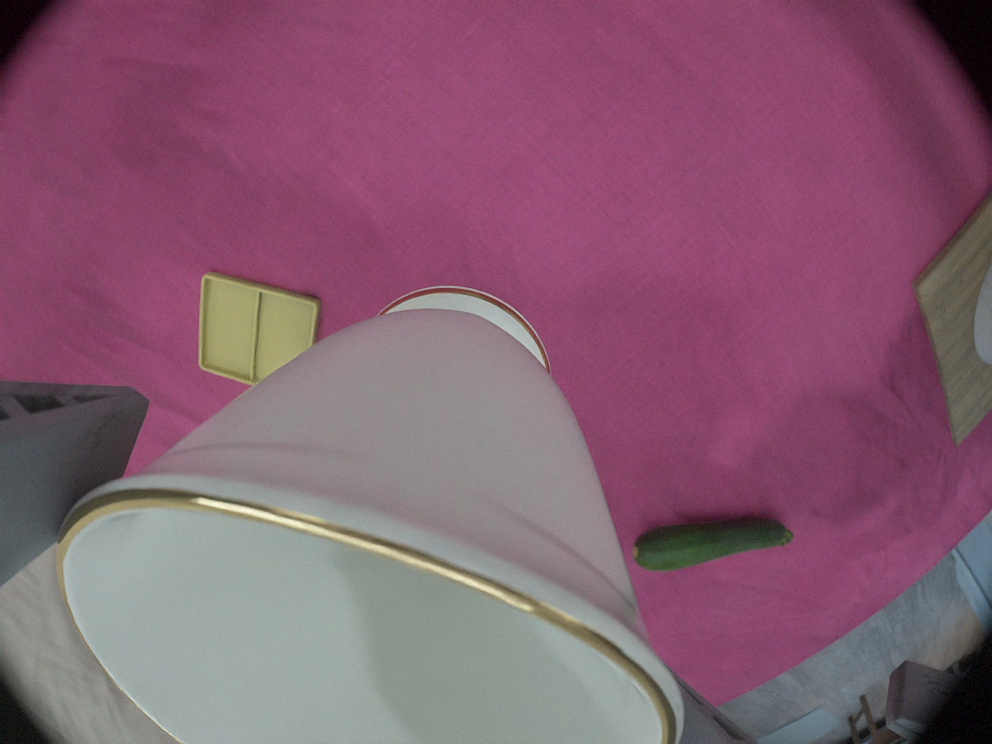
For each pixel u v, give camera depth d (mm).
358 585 119
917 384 430
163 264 431
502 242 408
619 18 318
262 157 385
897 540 537
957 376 405
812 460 481
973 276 352
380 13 327
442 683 98
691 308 420
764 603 590
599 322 432
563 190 386
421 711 91
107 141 374
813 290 401
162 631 68
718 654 647
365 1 322
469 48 339
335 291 435
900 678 61
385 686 97
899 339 410
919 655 1957
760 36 307
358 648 104
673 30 317
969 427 433
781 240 385
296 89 358
